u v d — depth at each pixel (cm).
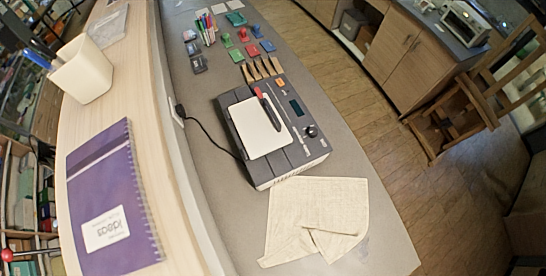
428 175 146.8
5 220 66.0
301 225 52.9
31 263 70.8
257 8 234.6
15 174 89.4
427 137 161.0
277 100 54.8
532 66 214.5
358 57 183.5
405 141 159.4
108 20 35.5
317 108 66.8
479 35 74.6
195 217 43.0
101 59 25.0
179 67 75.4
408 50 121.4
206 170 59.0
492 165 147.6
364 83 183.3
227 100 55.0
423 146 152.6
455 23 97.7
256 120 50.2
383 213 53.4
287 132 48.9
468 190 139.1
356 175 58.0
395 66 142.1
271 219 53.6
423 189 142.4
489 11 137.7
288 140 48.1
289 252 49.7
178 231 19.5
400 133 162.4
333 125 64.4
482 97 93.5
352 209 54.1
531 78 183.4
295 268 48.5
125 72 28.7
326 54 197.9
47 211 107.6
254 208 54.9
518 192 129.3
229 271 42.5
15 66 152.2
